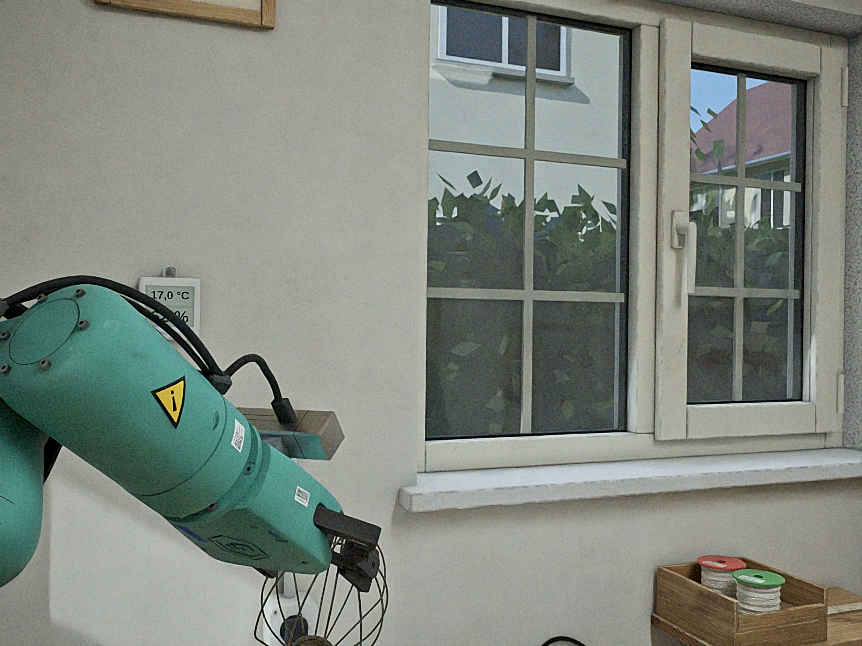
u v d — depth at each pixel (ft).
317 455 1.782
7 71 3.417
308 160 3.892
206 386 1.482
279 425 1.802
